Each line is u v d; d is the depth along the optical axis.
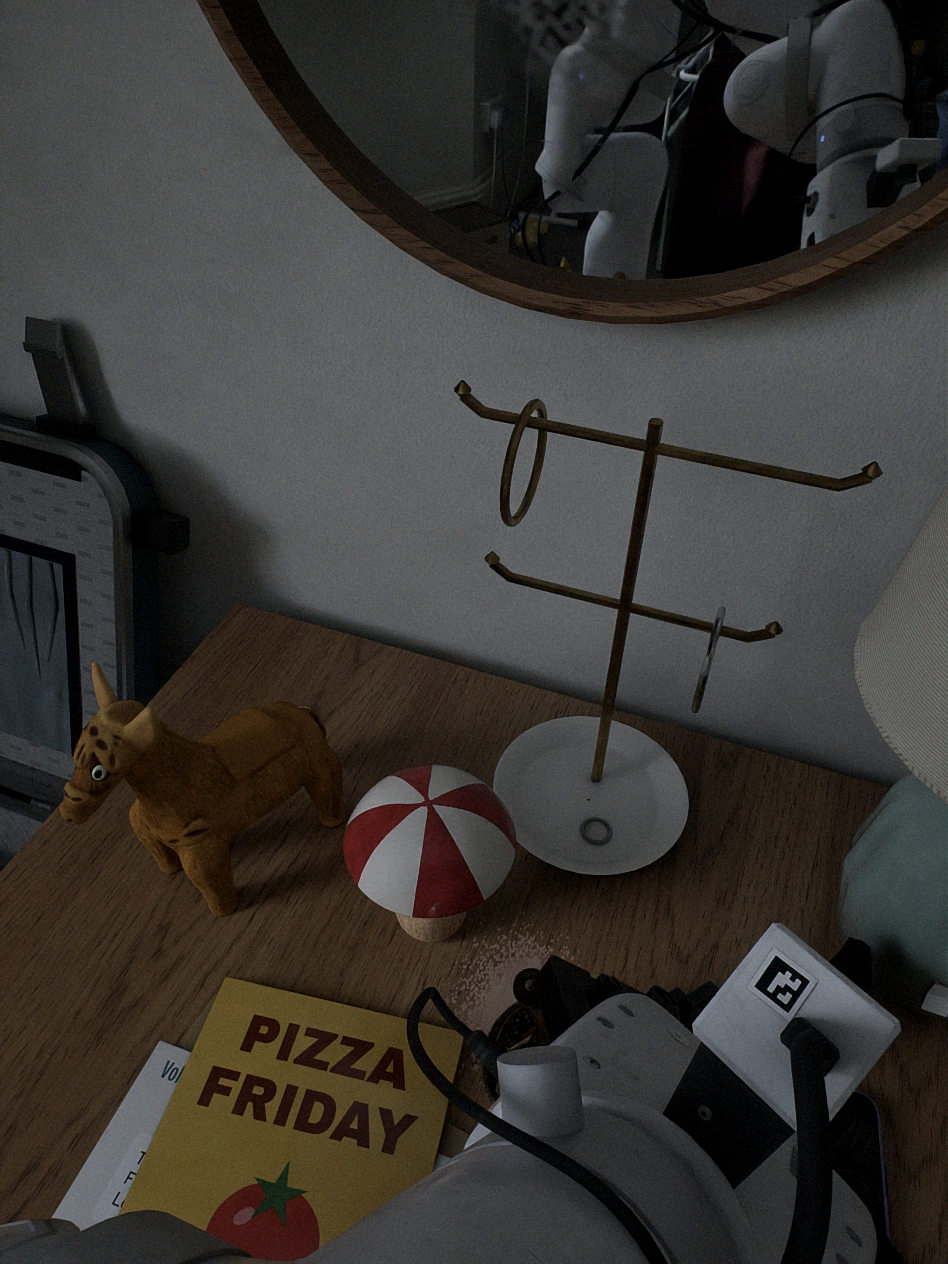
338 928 0.584
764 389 0.543
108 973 0.561
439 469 0.668
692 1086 0.238
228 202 0.592
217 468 0.750
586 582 0.687
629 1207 0.186
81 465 0.714
